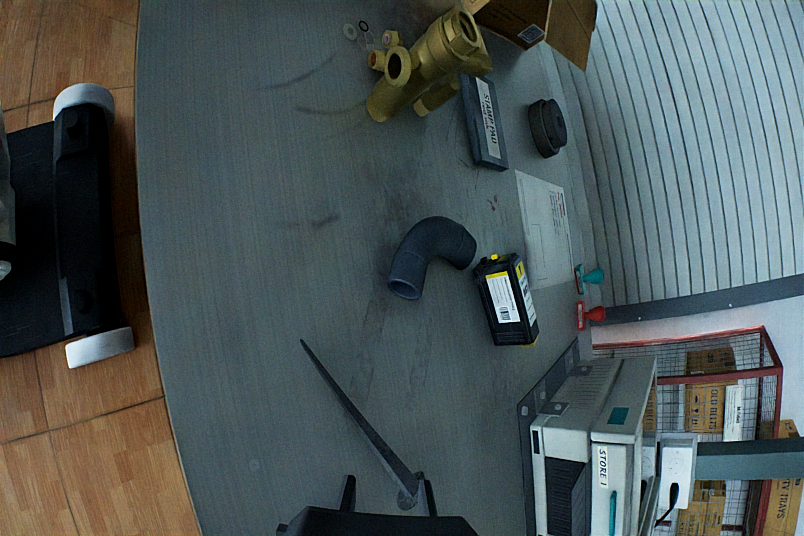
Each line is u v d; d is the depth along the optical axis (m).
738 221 0.937
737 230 0.943
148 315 0.830
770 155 0.742
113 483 0.696
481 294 0.379
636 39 1.214
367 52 0.318
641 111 1.280
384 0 0.344
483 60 0.275
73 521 0.592
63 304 0.553
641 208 1.374
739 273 0.951
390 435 0.286
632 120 1.331
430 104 0.331
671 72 1.102
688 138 1.098
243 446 0.210
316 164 0.270
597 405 0.389
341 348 0.267
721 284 1.038
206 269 0.209
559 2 0.358
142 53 0.187
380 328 0.292
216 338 0.209
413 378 0.309
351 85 0.301
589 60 1.457
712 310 1.112
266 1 0.253
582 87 1.525
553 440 0.389
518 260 0.339
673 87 1.112
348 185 0.287
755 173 0.825
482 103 0.413
